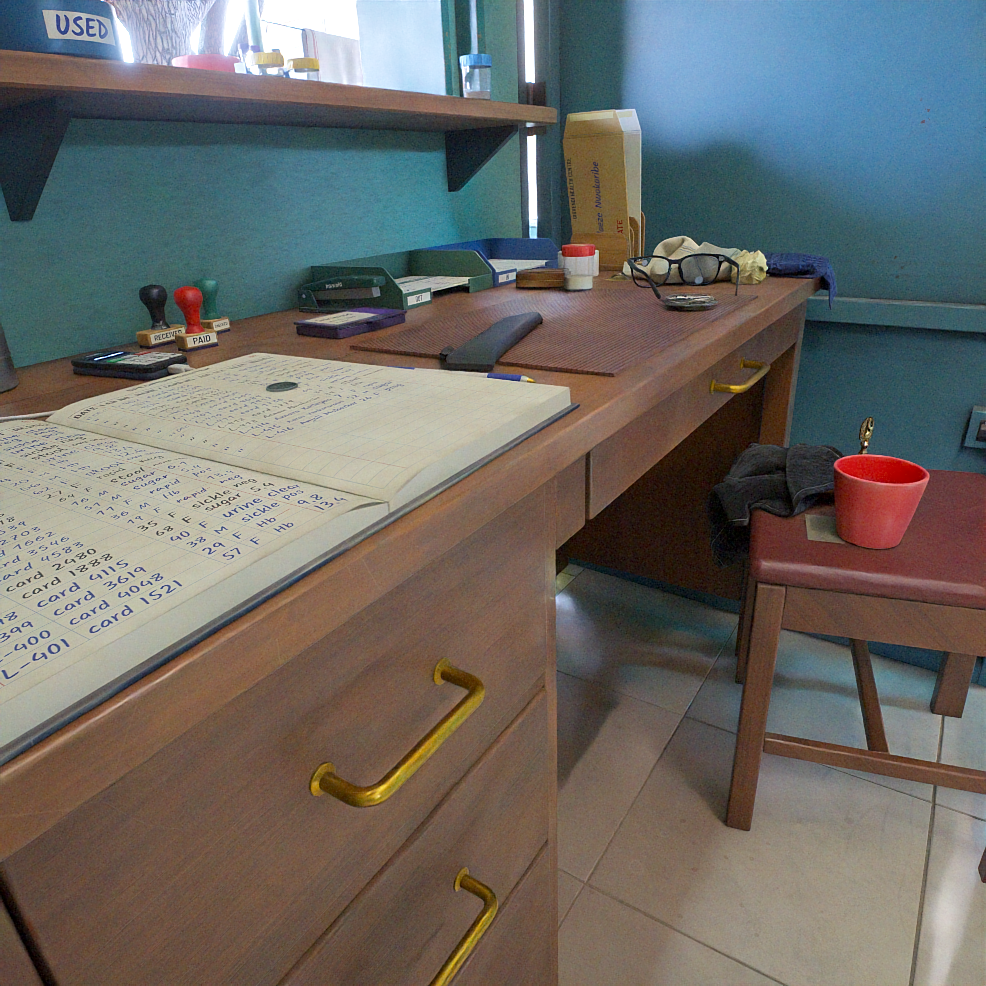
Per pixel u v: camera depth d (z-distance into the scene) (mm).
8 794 207
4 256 725
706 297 851
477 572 444
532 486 446
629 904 971
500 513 454
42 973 260
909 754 1192
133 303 849
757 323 842
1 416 566
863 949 895
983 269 1134
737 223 1334
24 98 610
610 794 1147
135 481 375
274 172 980
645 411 587
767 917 942
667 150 1362
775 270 1088
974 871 986
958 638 851
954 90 1076
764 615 917
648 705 1337
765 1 1181
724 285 1044
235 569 281
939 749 1202
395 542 340
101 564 290
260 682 308
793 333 1117
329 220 1078
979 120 1071
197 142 877
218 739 295
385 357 697
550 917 693
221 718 294
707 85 1280
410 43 1236
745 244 1339
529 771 571
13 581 280
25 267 744
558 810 1122
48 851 240
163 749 272
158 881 282
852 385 1314
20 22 558
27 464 407
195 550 298
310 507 333
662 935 927
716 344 718
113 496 357
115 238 816
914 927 917
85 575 282
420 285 1065
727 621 1576
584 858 1040
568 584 1756
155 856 278
